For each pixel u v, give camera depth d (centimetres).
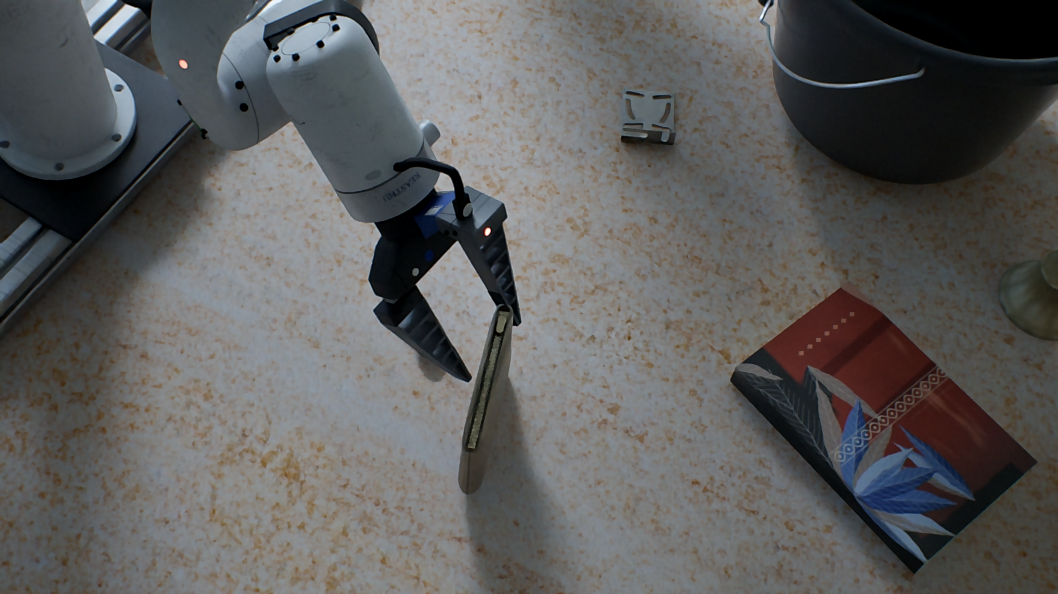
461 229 89.2
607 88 127.7
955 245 120.6
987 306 117.5
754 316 115.7
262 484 105.3
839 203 122.3
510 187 121.2
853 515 106.7
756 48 131.4
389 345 112.3
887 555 105.1
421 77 127.2
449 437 108.2
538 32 130.9
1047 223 122.4
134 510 103.6
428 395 110.1
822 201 122.3
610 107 126.6
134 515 103.4
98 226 115.3
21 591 99.9
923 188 123.7
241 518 103.8
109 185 113.4
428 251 96.4
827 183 123.4
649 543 104.6
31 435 106.4
